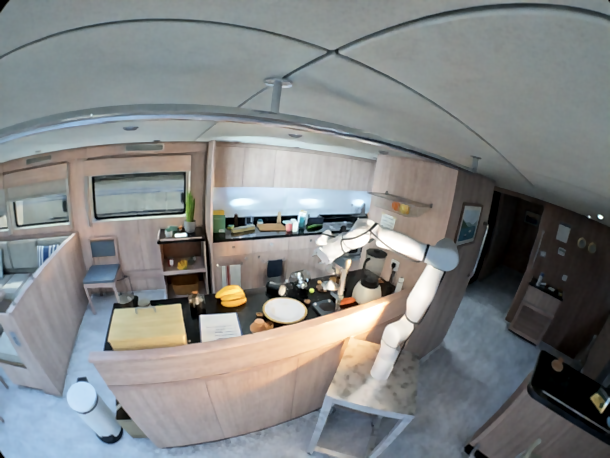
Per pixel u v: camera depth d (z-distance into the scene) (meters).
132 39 0.133
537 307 2.126
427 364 2.037
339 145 1.656
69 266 1.675
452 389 1.664
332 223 3.509
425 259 0.730
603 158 0.146
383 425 1.381
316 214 3.427
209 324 1.175
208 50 0.200
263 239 2.703
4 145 0.329
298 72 0.283
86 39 0.095
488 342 2.269
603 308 1.179
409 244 0.748
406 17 0.114
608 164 0.147
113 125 0.671
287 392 1.230
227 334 1.129
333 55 0.216
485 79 0.166
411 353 1.157
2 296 0.844
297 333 1.071
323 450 1.082
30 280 0.911
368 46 0.178
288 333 1.046
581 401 0.345
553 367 0.665
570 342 1.591
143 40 0.143
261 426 1.252
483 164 0.878
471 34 0.104
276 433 1.286
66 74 0.142
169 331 0.848
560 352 1.701
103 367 0.622
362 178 3.616
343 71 0.259
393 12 0.112
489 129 0.339
